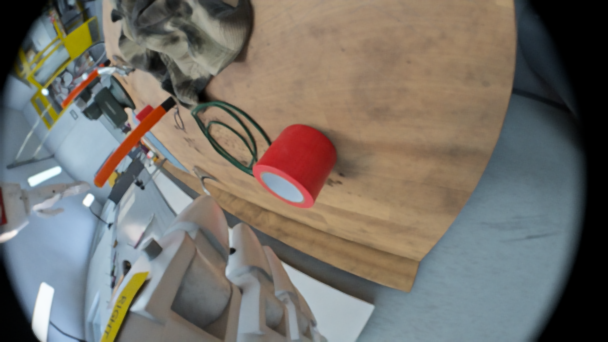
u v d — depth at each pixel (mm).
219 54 99
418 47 52
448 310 158
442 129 75
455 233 236
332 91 101
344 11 56
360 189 170
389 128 99
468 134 64
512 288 90
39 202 91
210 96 174
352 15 56
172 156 732
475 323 107
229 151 276
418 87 67
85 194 2288
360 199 185
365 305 208
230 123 201
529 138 185
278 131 166
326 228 336
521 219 142
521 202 157
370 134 112
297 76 104
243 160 275
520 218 145
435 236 155
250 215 489
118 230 1029
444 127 73
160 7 65
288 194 160
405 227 178
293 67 100
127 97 369
